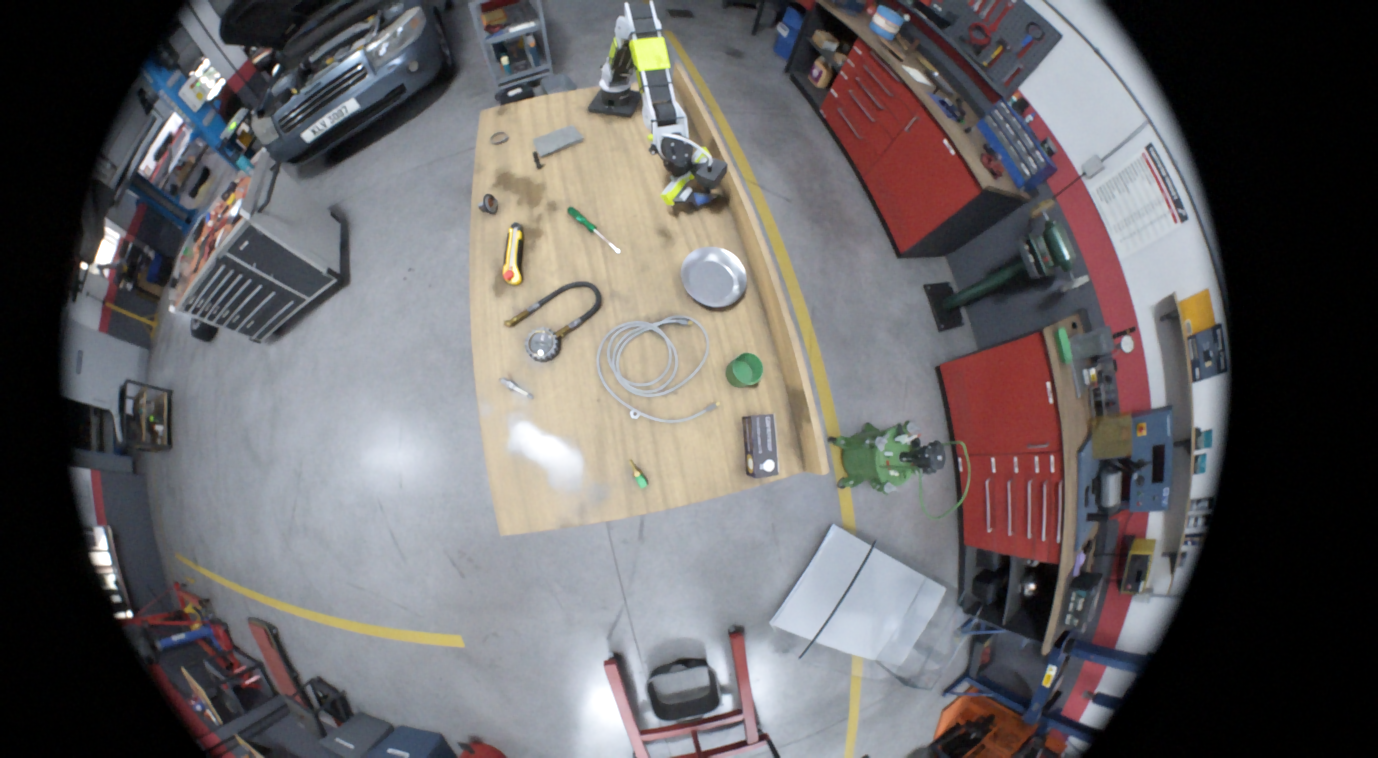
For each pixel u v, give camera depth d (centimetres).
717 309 74.9
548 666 125.3
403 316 159.8
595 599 135.4
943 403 161.6
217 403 137.3
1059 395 74.8
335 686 101.1
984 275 154.0
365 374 152.0
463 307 162.1
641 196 80.7
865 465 127.4
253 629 88.1
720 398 70.8
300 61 114.6
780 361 72.2
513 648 126.5
